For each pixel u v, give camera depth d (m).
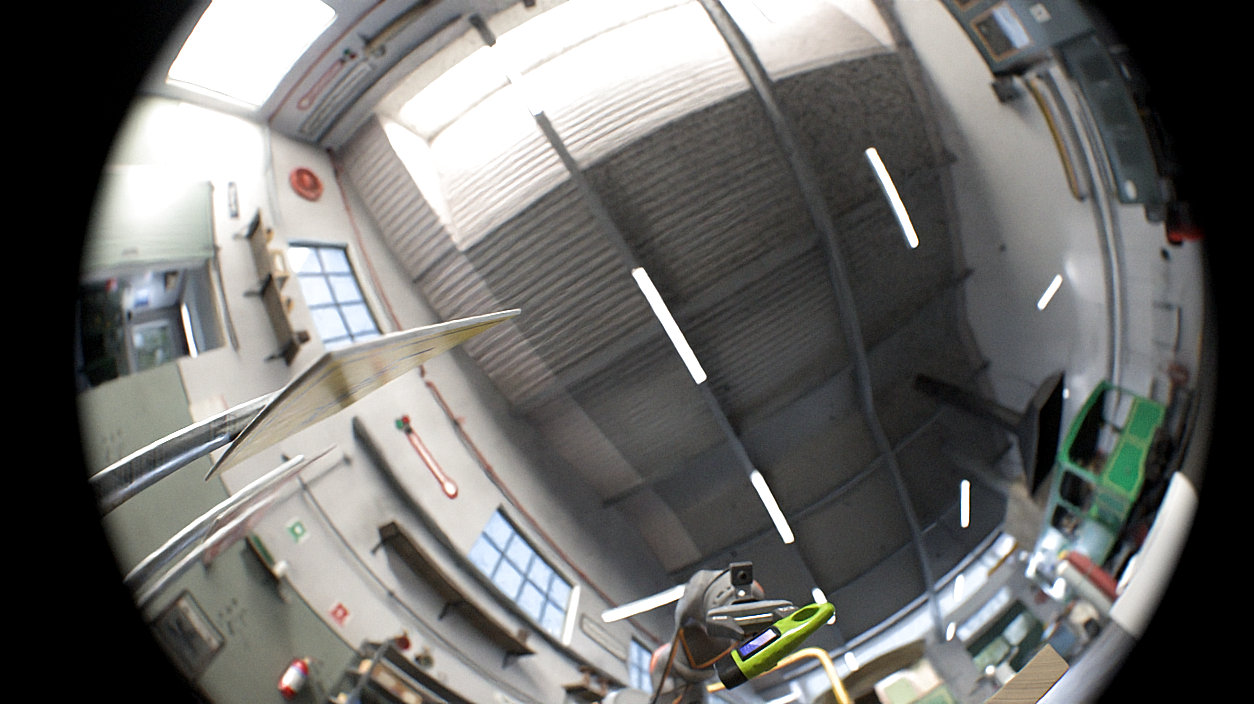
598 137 5.431
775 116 5.076
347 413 2.950
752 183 5.803
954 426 8.075
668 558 9.030
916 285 7.271
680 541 9.023
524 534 4.940
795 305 6.988
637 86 5.424
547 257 5.803
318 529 1.888
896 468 7.839
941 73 4.275
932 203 6.409
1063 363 4.481
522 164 5.578
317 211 3.409
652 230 5.895
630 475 8.174
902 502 8.040
